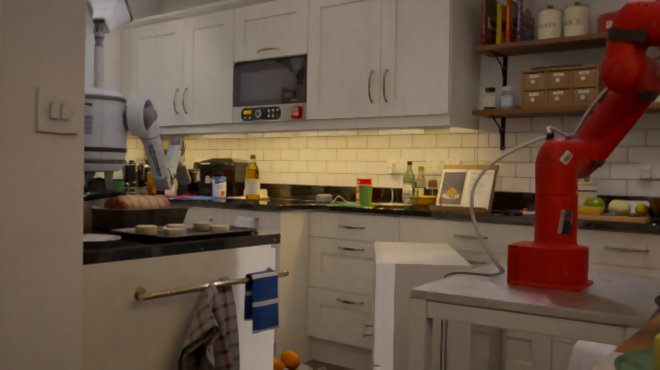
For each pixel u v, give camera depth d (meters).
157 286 1.555
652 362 0.555
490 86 3.447
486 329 3.078
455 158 3.560
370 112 3.470
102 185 3.508
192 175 4.588
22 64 1.226
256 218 3.622
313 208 3.674
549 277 1.216
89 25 4.640
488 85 3.454
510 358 3.015
